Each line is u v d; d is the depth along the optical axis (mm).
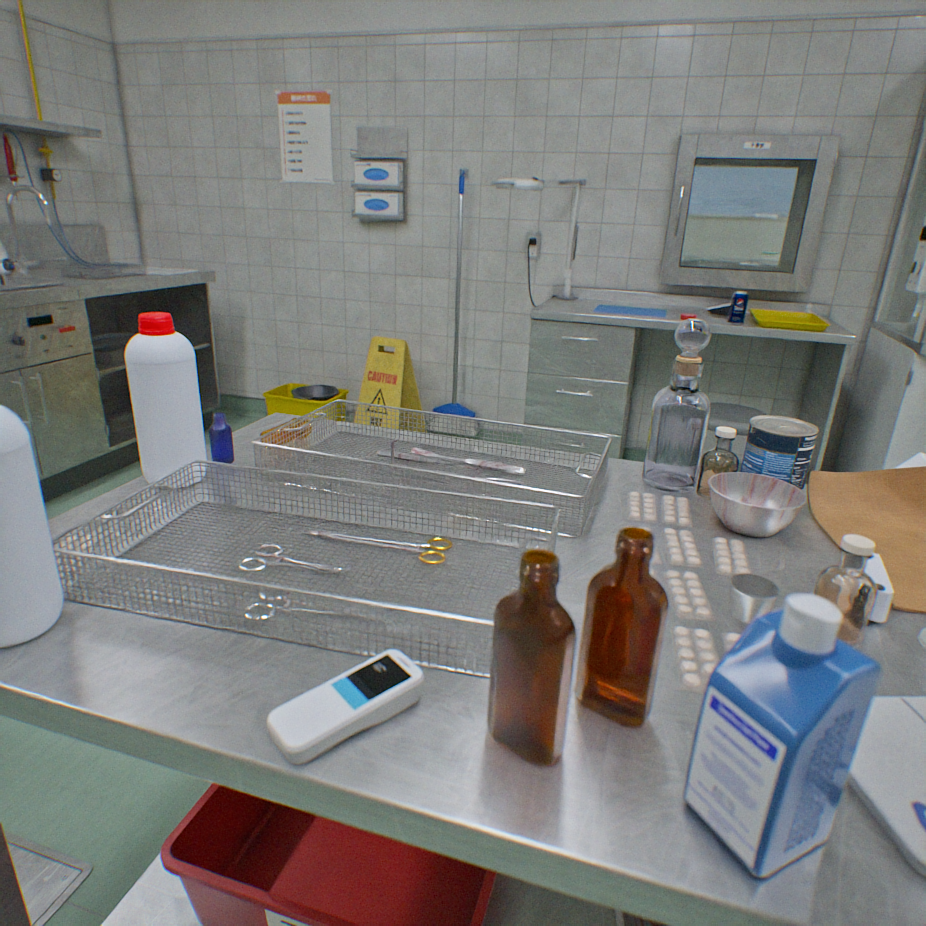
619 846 415
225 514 830
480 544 786
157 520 813
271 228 3571
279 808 1155
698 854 412
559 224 3124
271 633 608
